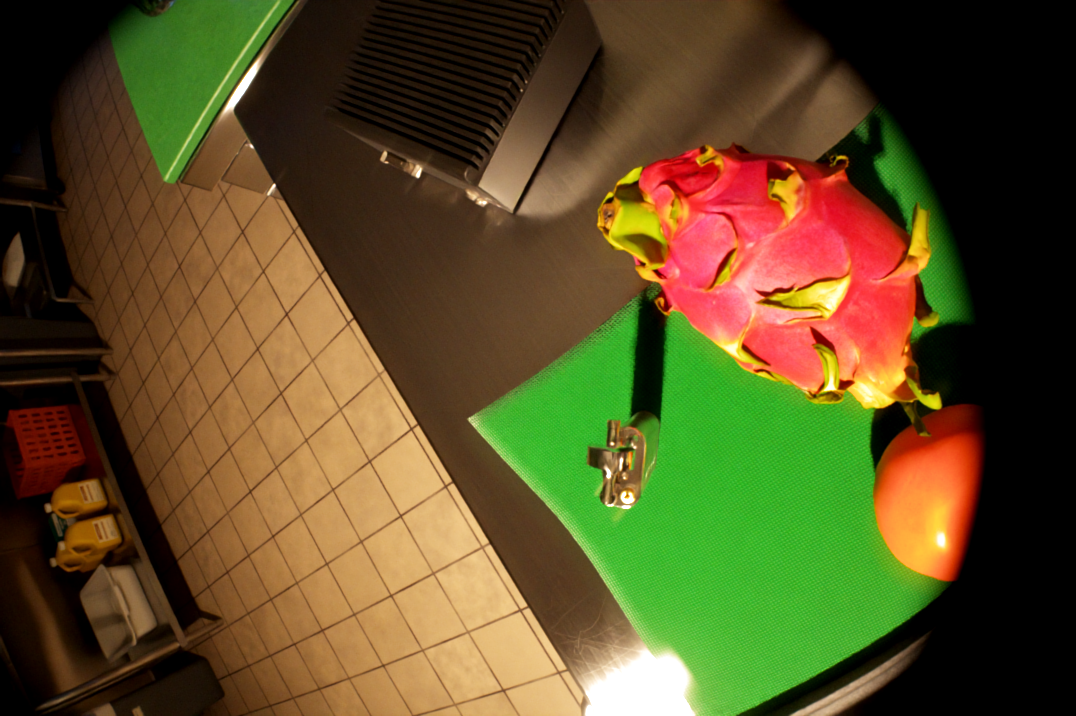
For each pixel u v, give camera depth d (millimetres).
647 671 232
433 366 277
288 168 320
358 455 1514
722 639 211
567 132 225
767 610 200
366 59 211
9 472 2005
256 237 1656
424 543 1419
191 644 2213
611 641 240
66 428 2075
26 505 2161
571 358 235
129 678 2093
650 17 198
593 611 243
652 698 231
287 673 1835
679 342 210
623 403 225
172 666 2275
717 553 210
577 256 230
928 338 160
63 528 2088
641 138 208
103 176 2245
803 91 172
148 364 2117
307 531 1671
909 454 141
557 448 243
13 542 2017
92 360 2340
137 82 421
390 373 293
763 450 197
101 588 2061
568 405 238
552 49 185
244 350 1745
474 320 261
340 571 1610
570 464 240
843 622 184
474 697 1387
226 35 345
